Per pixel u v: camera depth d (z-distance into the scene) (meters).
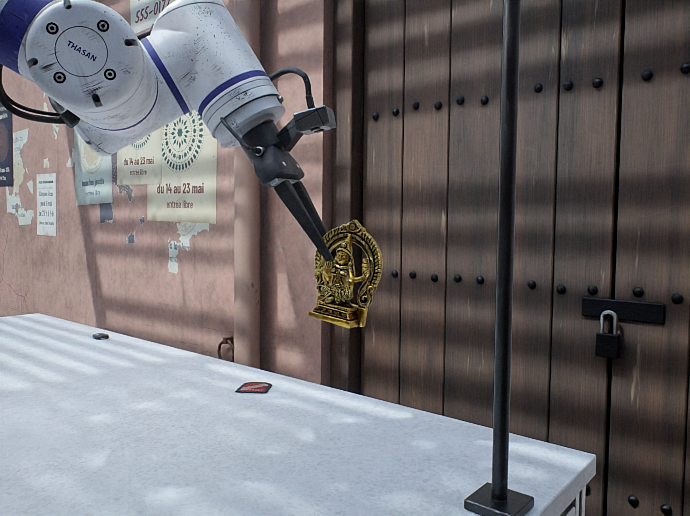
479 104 1.377
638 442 1.180
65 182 2.589
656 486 1.162
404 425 0.917
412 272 1.511
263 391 1.088
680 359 1.126
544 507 0.654
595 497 1.241
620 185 1.183
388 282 1.571
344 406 1.010
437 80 1.449
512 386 1.351
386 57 1.546
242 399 1.045
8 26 0.519
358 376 1.648
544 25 1.270
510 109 0.615
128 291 2.277
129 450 0.805
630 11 1.159
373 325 1.610
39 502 0.653
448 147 1.439
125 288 2.290
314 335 1.635
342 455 0.795
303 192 0.729
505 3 0.614
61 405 1.001
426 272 1.492
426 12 1.462
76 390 1.092
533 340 1.314
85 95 0.510
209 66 0.666
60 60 0.505
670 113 1.120
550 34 1.262
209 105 0.676
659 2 1.125
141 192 2.188
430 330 1.491
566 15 1.241
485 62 1.363
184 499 0.663
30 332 1.664
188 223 2.001
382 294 1.586
